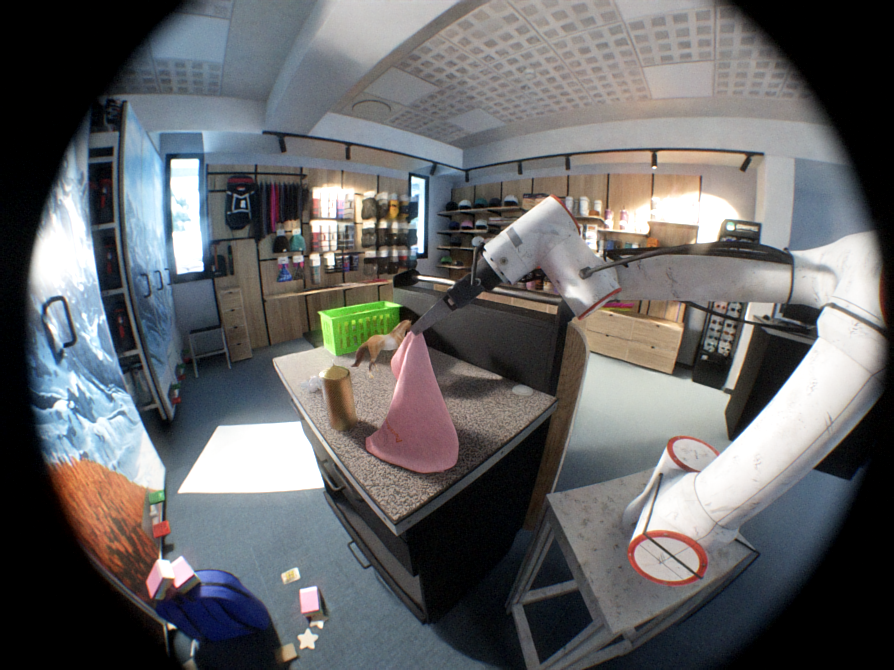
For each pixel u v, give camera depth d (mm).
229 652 456
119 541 429
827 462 968
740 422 1512
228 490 1171
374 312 1061
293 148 2712
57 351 405
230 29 942
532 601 736
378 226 4125
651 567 268
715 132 1779
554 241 368
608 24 1091
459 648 640
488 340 885
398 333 868
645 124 2260
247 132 2016
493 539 812
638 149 2382
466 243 5142
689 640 508
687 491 265
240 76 1487
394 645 636
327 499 1109
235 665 423
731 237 2097
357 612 739
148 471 856
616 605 300
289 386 743
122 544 436
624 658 526
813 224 1774
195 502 1028
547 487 910
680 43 1037
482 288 422
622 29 1095
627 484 564
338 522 1144
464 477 475
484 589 872
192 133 1982
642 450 1650
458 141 3763
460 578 722
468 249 4981
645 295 385
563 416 818
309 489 1316
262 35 1107
